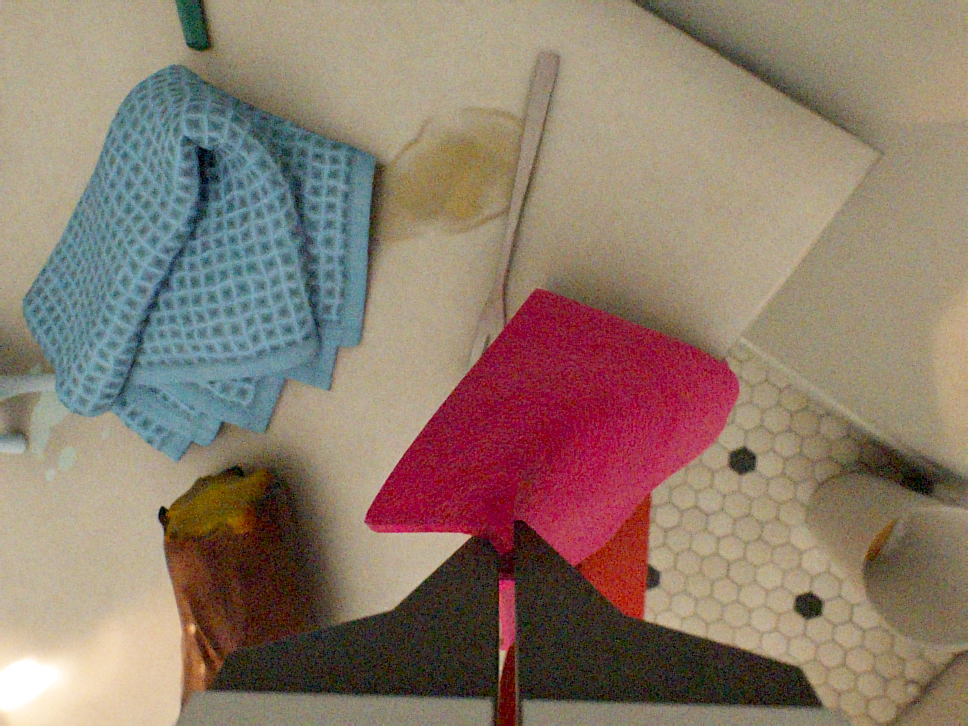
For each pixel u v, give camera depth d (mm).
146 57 287
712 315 237
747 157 231
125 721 316
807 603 1055
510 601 177
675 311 240
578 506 163
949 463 787
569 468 143
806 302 526
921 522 968
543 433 137
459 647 76
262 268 243
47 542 320
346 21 263
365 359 272
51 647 324
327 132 269
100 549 312
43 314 285
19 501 322
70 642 321
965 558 865
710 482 1079
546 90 242
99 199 256
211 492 255
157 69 286
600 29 240
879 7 179
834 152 224
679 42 233
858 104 227
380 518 132
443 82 255
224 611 234
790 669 71
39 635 325
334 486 279
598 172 243
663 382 186
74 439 311
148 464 302
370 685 70
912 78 197
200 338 253
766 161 229
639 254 242
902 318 407
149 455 302
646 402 173
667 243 239
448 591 93
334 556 282
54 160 303
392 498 137
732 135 231
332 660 74
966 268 288
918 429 715
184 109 215
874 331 474
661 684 69
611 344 193
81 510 313
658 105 237
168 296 254
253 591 240
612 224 243
